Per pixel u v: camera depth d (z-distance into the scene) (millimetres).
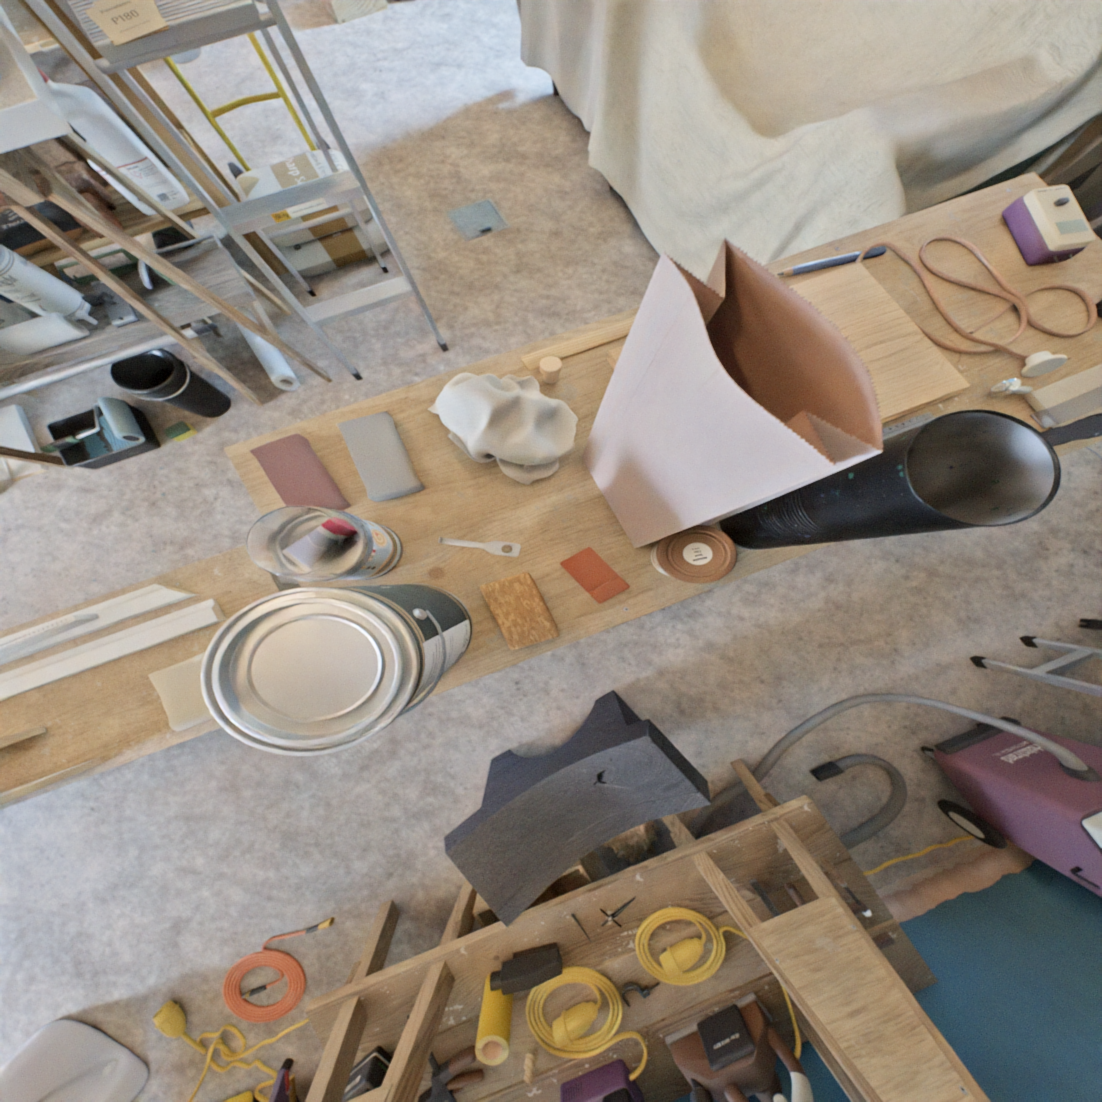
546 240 1343
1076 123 764
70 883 1056
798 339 161
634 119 1084
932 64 778
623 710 987
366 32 1477
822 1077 757
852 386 150
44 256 1068
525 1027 786
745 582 1169
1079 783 795
